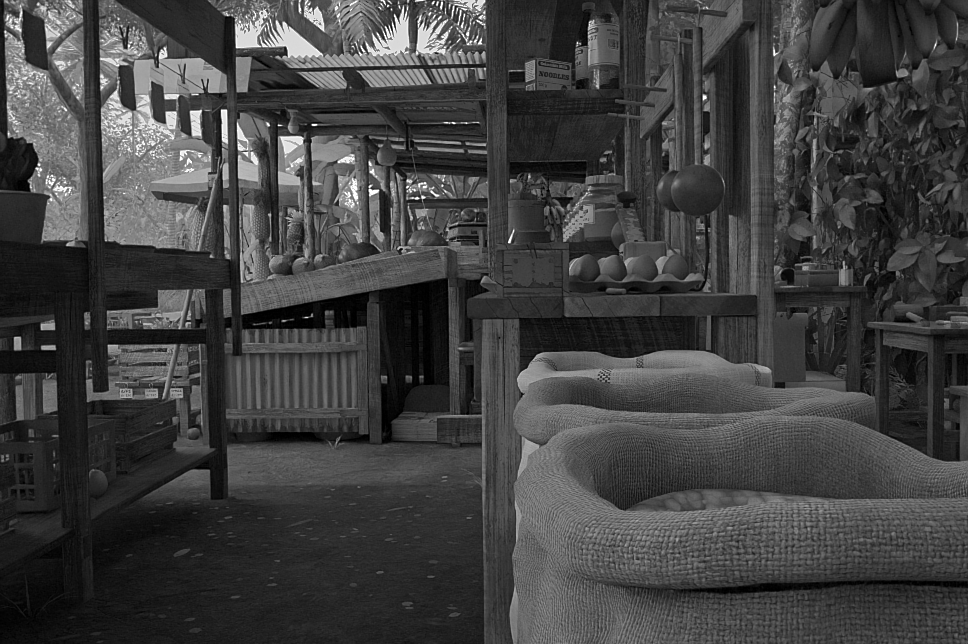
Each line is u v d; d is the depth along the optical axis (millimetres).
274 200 6273
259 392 4597
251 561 2636
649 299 1183
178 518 3135
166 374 4861
